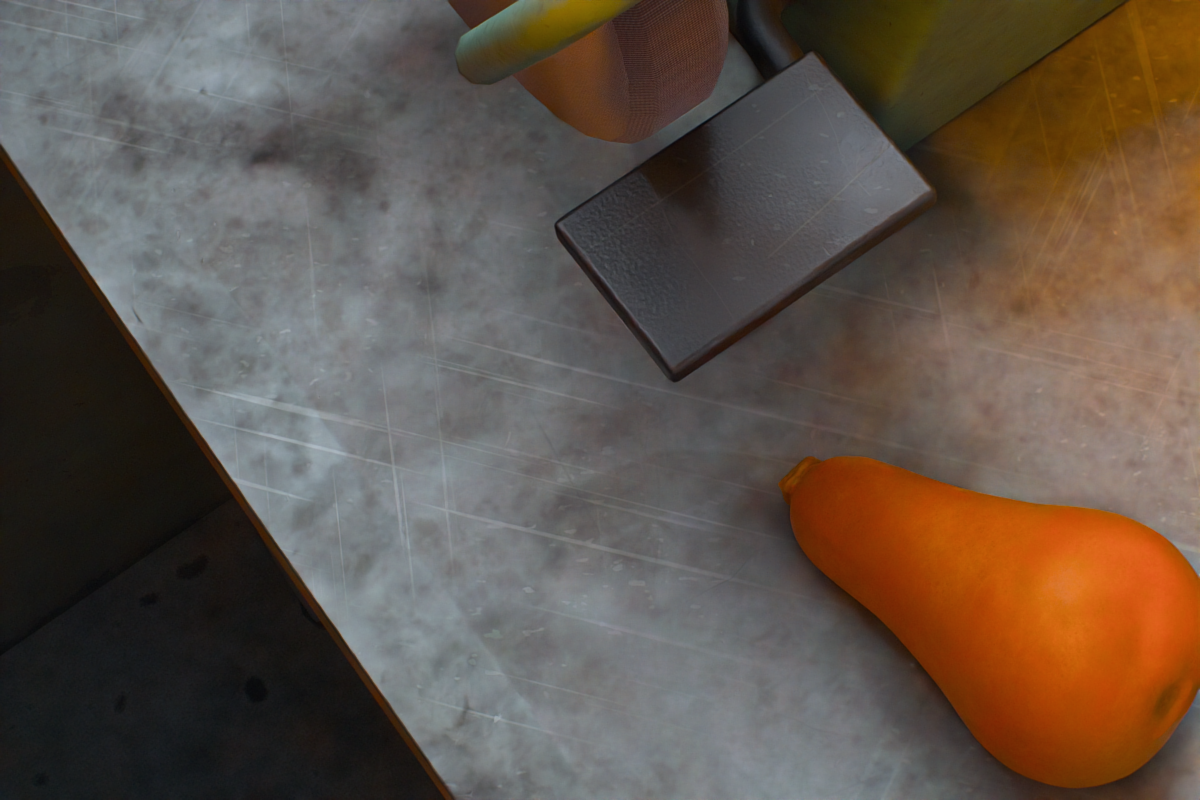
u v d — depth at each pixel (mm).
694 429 800
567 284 821
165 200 844
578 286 821
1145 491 781
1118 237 811
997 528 725
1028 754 712
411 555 794
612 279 711
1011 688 705
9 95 863
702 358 704
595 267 713
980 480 787
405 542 795
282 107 853
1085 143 823
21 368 1506
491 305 821
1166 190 815
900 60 784
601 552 789
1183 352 796
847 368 803
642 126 696
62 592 1727
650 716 769
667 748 766
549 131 841
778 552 784
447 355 816
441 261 828
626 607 782
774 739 764
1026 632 702
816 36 807
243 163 847
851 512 751
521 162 838
